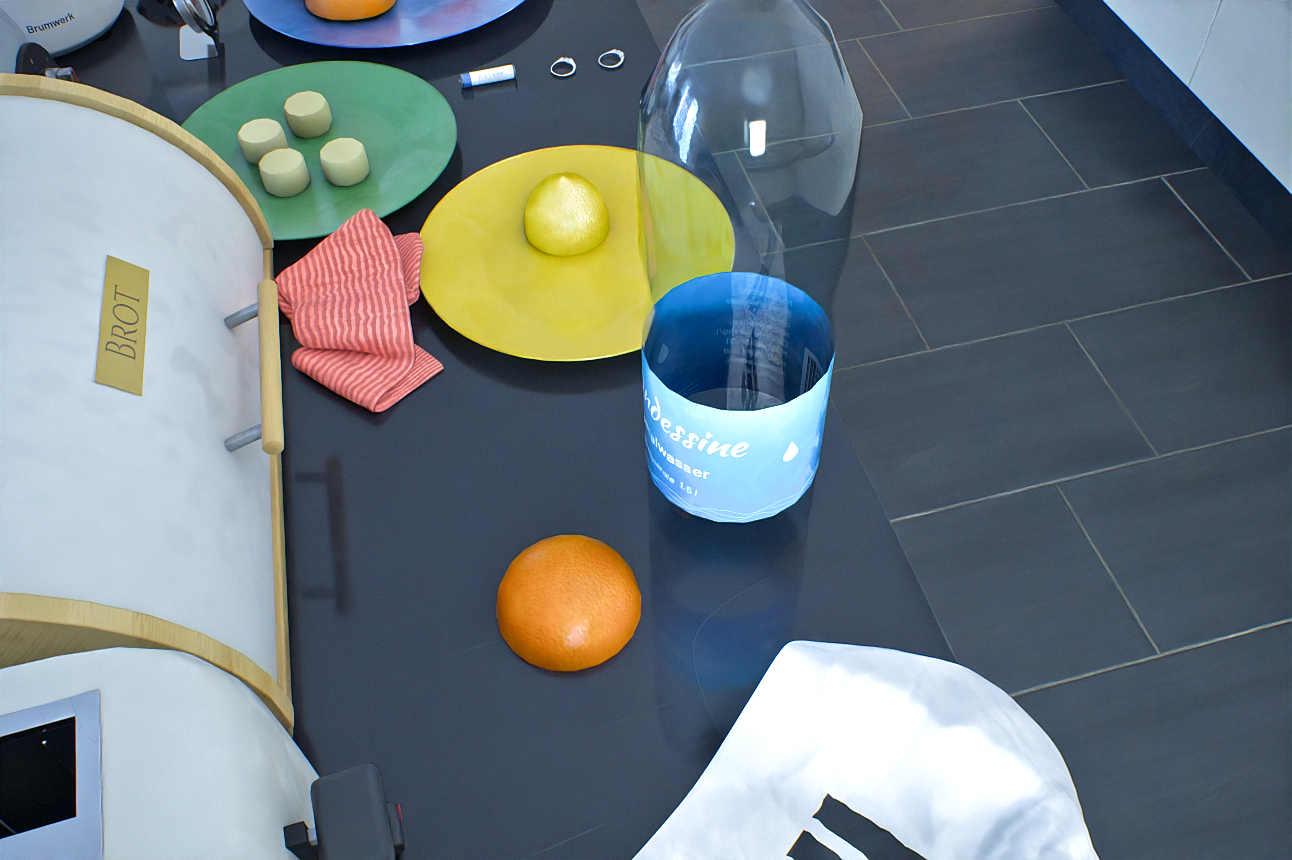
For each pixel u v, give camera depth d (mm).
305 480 659
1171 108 2309
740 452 535
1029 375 1903
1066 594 1637
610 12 968
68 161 620
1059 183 2216
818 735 520
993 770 499
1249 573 1653
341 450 673
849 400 1877
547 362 714
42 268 562
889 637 588
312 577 618
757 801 527
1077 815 484
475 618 600
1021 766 497
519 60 925
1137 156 2264
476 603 605
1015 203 2181
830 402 689
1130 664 1566
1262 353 1924
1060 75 2443
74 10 918
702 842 519
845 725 516
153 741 361
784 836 518
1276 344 1937
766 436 529
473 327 716
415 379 702
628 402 692
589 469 660
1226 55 2031
